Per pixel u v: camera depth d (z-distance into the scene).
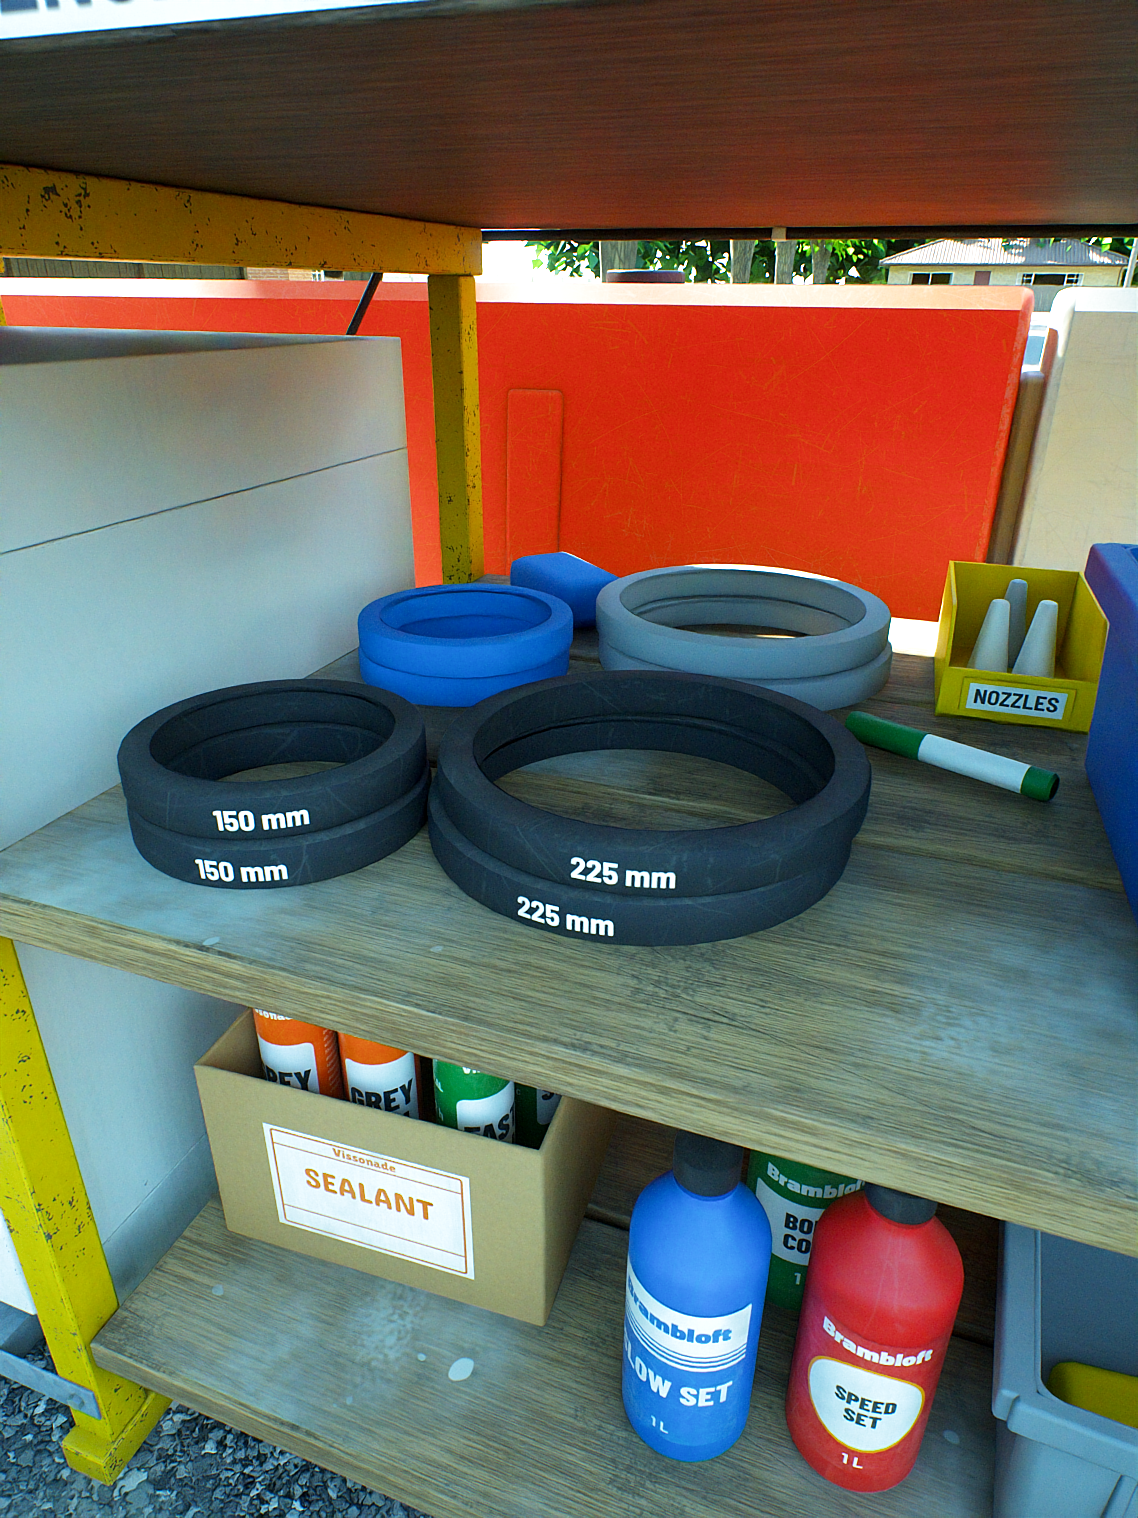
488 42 0.232
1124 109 0.304
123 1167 0.738
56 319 1.319
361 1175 0.646
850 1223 0.525
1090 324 0.922
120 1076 0.720
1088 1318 0.662
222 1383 0.621
